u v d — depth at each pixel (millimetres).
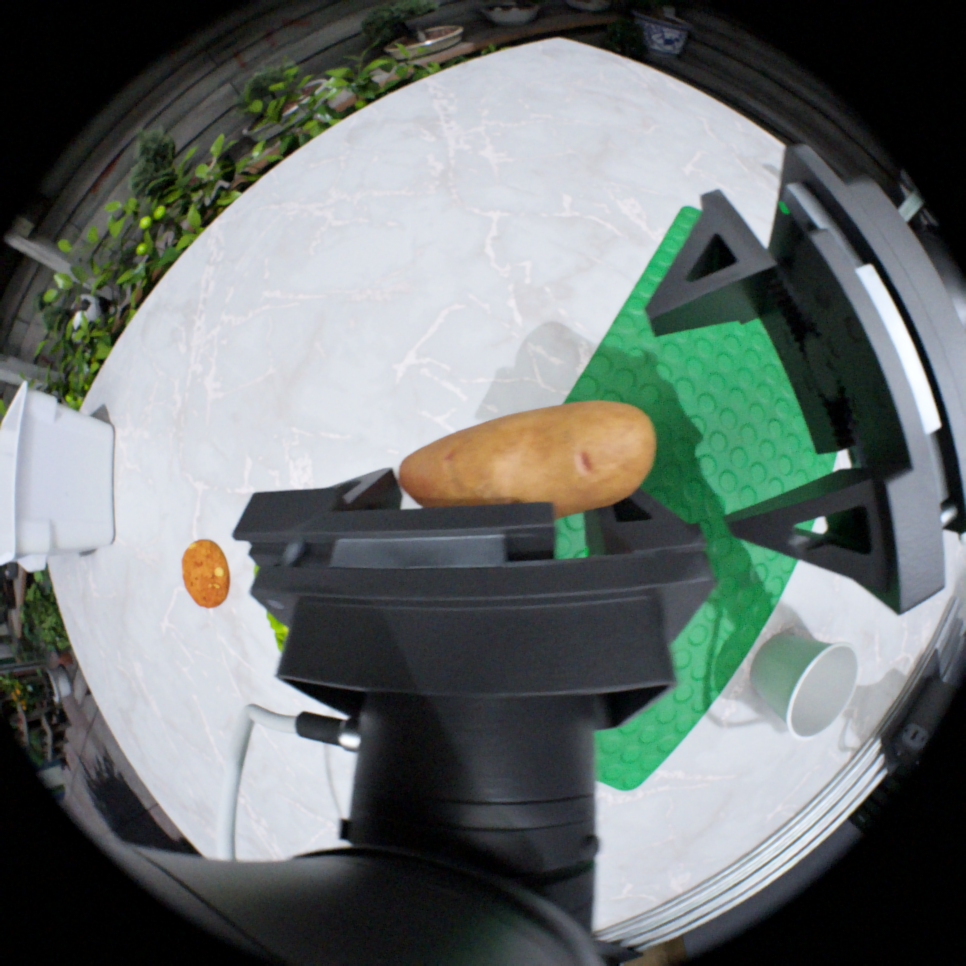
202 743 309
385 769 54
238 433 338
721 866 196
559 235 311
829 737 203
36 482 228
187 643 324
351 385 322
